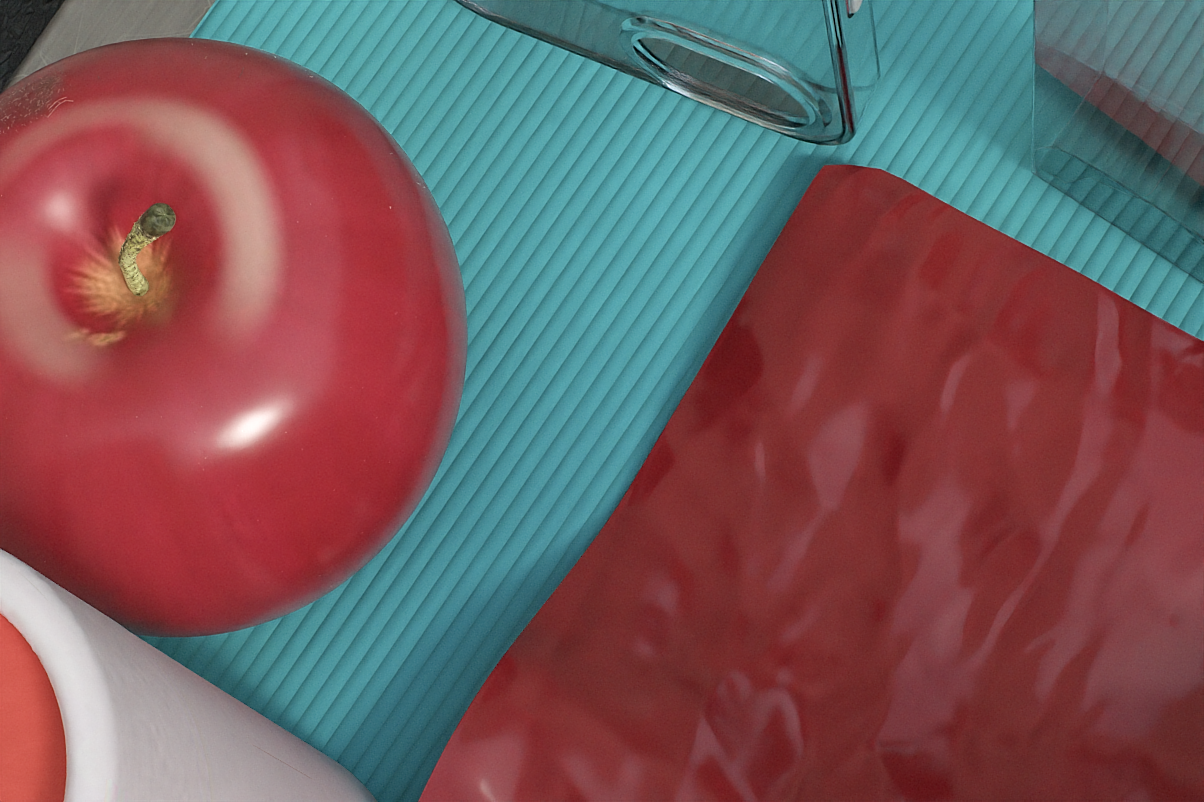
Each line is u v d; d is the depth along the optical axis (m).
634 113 0.384
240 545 0.315
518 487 0.370
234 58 0.326
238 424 0.308
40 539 0.314
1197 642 0.343
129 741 0.241
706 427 0.364
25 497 0.311
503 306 0.379
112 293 0.323
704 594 0.358
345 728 0.364
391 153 0.330
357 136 0.325
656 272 0.376
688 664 0.352
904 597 0.353
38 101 0.322
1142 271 0.365
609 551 0.362
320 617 0.369
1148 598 0.344
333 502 0.318
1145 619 0.344
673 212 0.379
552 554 0.367
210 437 0.308
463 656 0.364
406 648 0.366
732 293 0.374
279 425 0.310
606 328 0.375
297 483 0.314
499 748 0.346
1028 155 0.372
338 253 0.315
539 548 0.367
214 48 0.329
